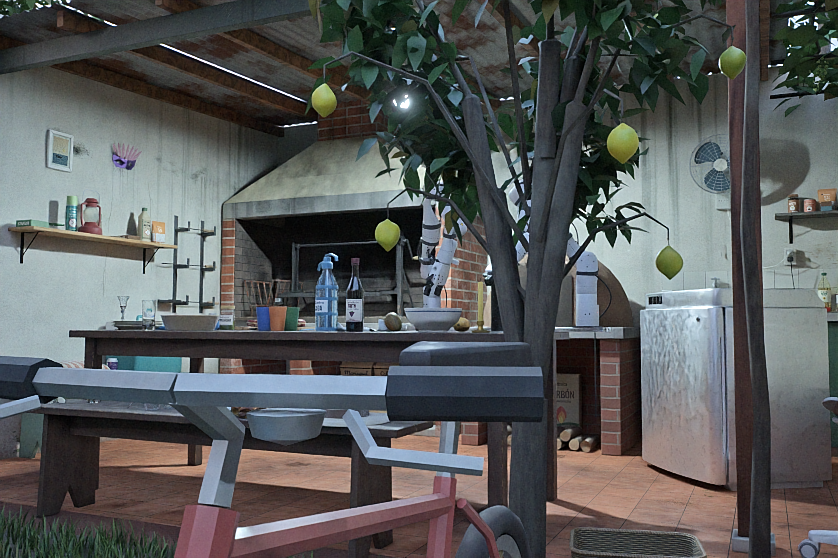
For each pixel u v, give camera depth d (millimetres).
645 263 5690
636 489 3702
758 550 2400
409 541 2797
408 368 447
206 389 462
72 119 4992
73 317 4963
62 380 517
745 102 2518
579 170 1688
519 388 431
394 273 6380
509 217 1759
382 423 2621
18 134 4626
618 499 3487
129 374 491
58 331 4856
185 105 5870
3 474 4026
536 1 1647
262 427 440
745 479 2690
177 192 5873
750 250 2482
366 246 6503
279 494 3569
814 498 3519
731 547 2733
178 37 3931
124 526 2762
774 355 3730
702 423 3719
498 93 6019
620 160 1332
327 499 3469
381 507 749
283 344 3237
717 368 3671
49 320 4796
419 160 1901
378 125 6106
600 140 1707
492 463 2812
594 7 1552
